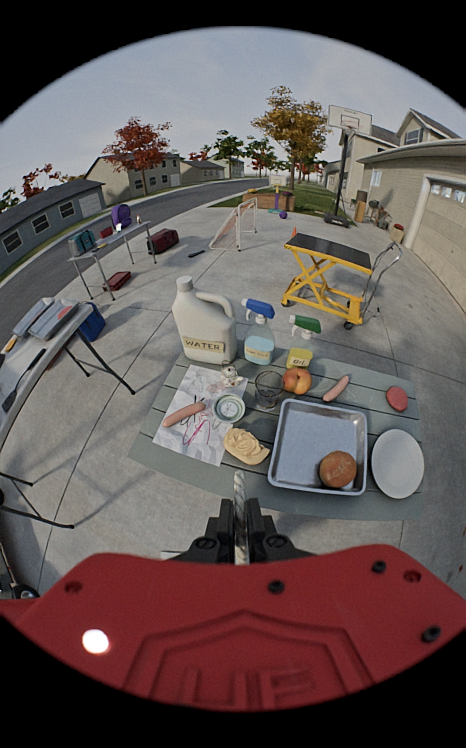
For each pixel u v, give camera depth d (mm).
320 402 627
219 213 4735
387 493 415
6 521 569
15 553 430
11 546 451
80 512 822
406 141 3025
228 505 100
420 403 1257
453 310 2207
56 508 794
